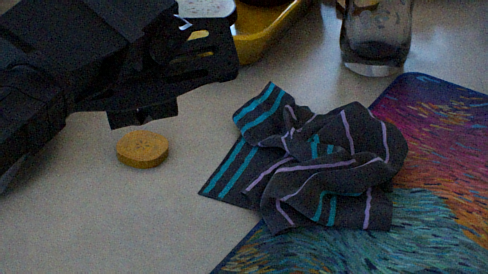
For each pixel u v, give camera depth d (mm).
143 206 972
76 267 910
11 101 640
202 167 1017
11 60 673
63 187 989
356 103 1027
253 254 925
